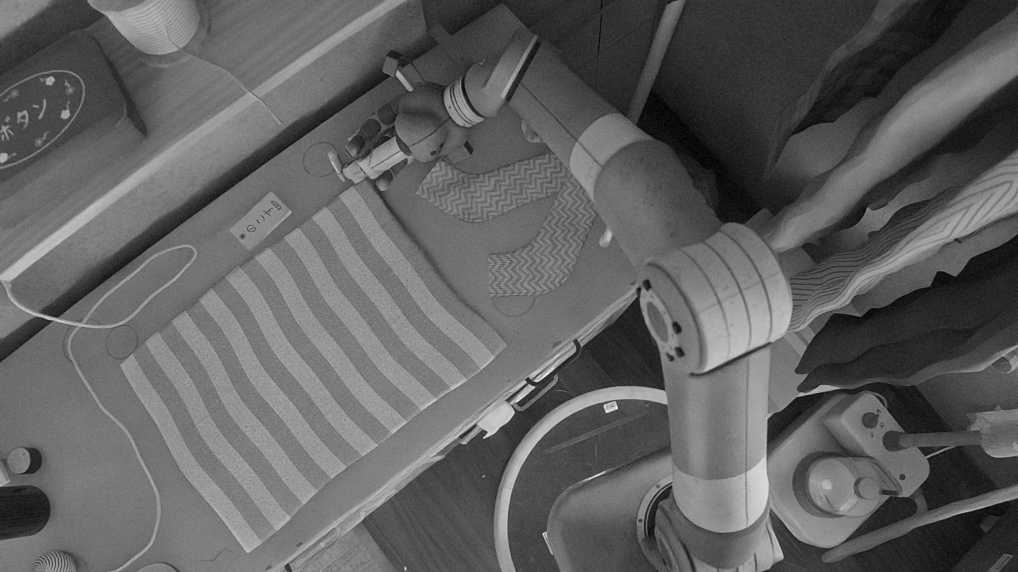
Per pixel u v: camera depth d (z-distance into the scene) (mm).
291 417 896
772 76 1375
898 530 1272
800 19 1203
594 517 886
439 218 968
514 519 1387
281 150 1047
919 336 734
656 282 506
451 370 909
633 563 872
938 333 721
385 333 922
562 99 649
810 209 718
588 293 943
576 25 1327
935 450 1668
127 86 609
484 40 1034
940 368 638
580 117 619
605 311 939
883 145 557
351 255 947
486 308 938
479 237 962
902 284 1439
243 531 861
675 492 684
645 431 1427
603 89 1608
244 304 932
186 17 582
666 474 898
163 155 596
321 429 893
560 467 1411
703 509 649
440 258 955
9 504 792
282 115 974
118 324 911
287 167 987
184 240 962
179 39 592
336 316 928
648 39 1552
